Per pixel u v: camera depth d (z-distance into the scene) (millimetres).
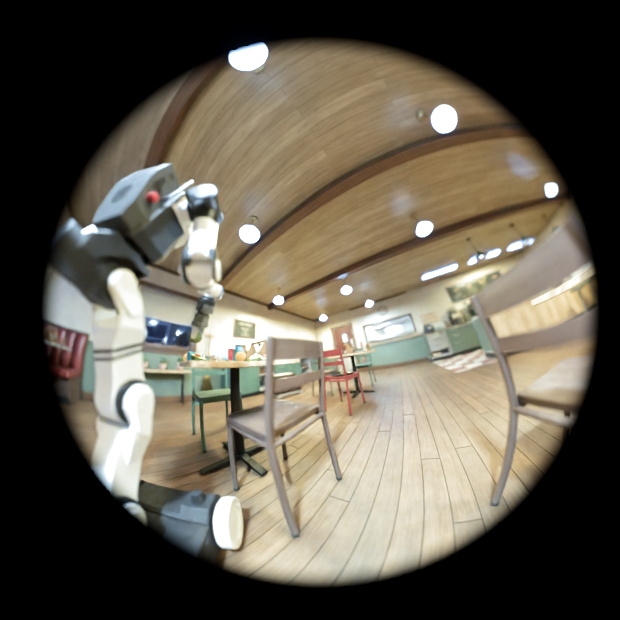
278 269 2817
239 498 303
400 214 1781
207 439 780
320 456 683
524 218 1162
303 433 1021
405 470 420
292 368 3756
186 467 395
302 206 1511
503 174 683
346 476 478
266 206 1516
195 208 308
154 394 1321
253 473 500
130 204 136
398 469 443
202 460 509
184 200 311
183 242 390
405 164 1067
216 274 392
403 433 759
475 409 650
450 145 643
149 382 1322
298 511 276
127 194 127
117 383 144
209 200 324
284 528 187
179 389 1715
